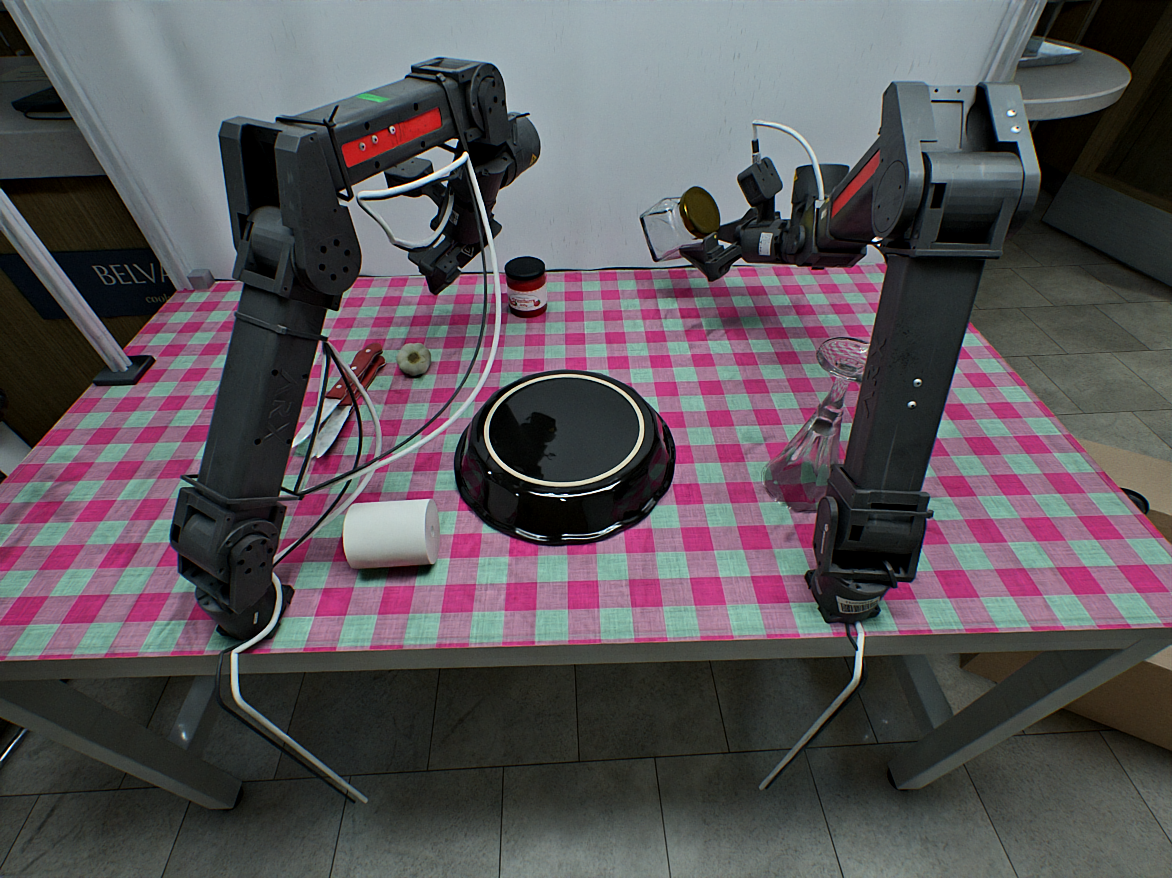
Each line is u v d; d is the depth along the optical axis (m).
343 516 0.642
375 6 0.745
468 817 1.035
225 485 0.462
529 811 1.040
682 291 0.967
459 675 1.219
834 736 1.119
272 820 1.038
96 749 0.765
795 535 0.612
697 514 0.634
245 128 0.419
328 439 0.707
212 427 0.468
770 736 1.121
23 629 0.552
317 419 0.498
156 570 0.597
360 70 0.795
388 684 1.208
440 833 1.019
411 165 0.658
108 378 0.810
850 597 0.508
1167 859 0.972
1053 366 1.916
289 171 0.398
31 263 0.696
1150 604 0.547
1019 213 0.378
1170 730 1.054
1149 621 0.535
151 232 0.930
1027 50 1.242
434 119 0.512
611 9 0.754
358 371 0.781
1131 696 1.042
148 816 1.046
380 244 0.980
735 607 0.554
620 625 0.543
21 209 1.117
